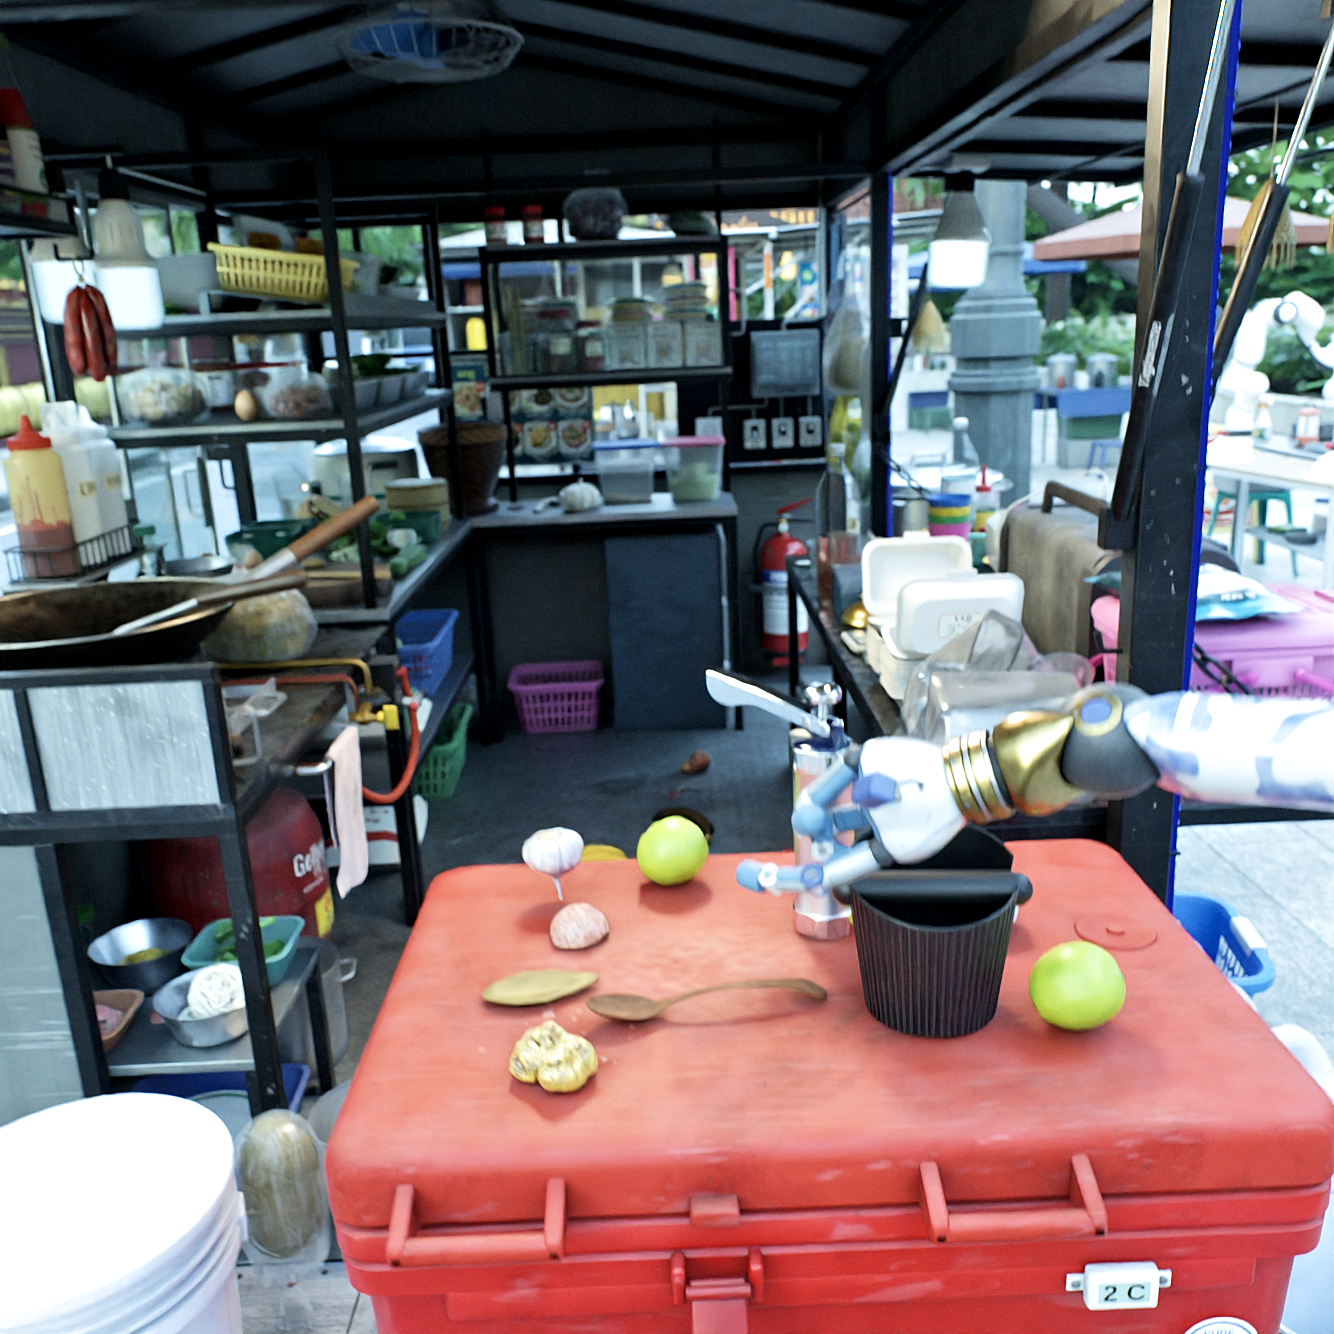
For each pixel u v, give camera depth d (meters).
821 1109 0.874
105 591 1.838
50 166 1.924
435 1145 0.855
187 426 2.179
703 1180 0.846
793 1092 0.894
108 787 1.397
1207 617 1.399
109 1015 1.603
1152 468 1.263
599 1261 0.866
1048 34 1.554
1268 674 1.428
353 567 2.392
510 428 3.448
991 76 1.817
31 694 1.366
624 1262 0.866
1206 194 1.190
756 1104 0.883
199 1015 1.548
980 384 4.785
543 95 3.539
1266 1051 0.917
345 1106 0.910
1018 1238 0.808
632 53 3.123
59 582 1.846
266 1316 1.438
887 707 1.824
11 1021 1.483
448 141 3.541
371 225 3.599
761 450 3.787
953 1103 0.874
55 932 1.446
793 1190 0.848
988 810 0.811
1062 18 1.499
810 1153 0.843
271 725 1.677
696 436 3.461
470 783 3.104
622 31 2.999
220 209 2.914
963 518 2.641
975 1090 0.887
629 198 3.612
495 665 3.354
